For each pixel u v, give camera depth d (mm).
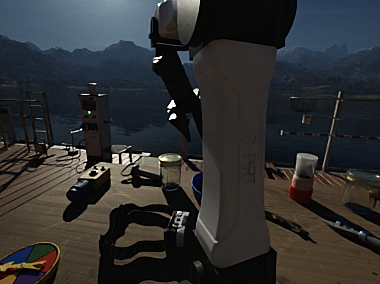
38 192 1891
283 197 534
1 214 1552
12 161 2654
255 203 161
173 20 270
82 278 290
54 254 316
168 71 379
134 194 526
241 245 160
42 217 422
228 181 152
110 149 2674
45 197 499
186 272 304
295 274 306
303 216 453
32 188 1961
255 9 139
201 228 184
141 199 503
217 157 159
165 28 309
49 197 499
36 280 273
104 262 317
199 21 132
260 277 172
